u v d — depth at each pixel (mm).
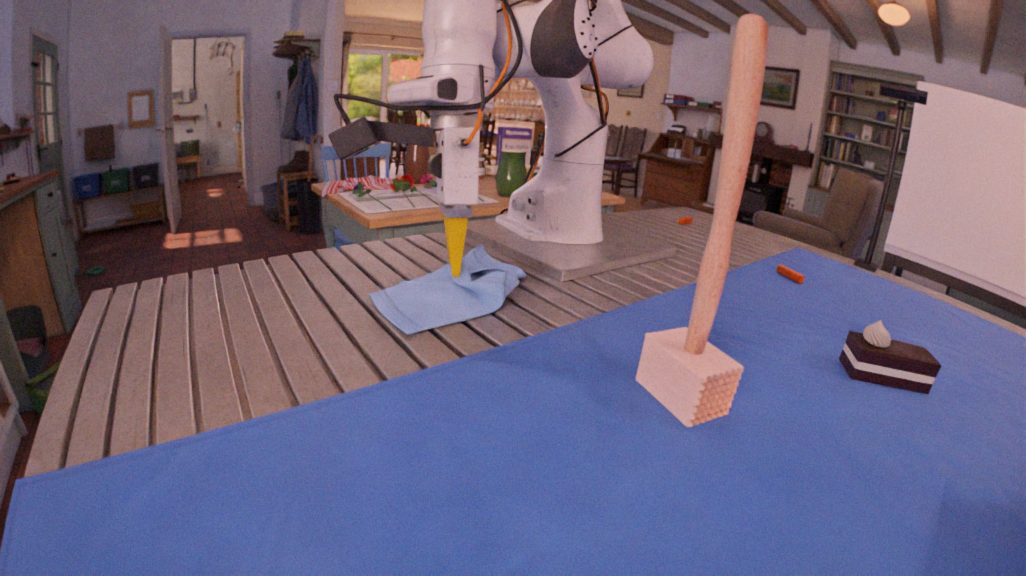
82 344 362
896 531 235
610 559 235
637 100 6508
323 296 547
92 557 165
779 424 362
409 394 374
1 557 130
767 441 340
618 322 541
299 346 427
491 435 335
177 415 301
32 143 2142
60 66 2580
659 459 320
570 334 502
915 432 342
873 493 274
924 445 322
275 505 243
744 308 616
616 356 463
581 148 730
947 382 433
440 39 442
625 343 492
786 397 403
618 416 368
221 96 6575
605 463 314
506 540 245
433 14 434
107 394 302
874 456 315
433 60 450
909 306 701
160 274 2658
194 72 6071
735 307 617
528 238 785
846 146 4256
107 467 231
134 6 2999
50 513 177
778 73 4358
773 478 298
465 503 270
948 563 198
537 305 571
